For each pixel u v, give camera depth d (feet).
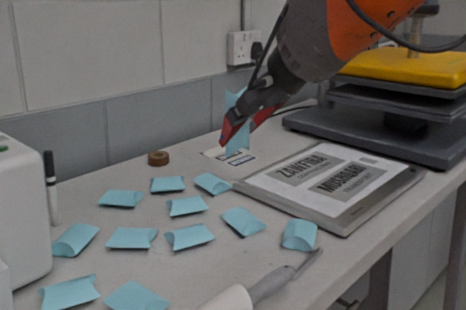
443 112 3.900
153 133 4.511
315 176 3.711
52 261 2.582
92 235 2.932
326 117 5.035
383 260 6.339
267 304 2.391
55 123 3.751
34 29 3.511
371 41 1.732
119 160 4.269
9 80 3.444
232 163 4.166
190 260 2.755
